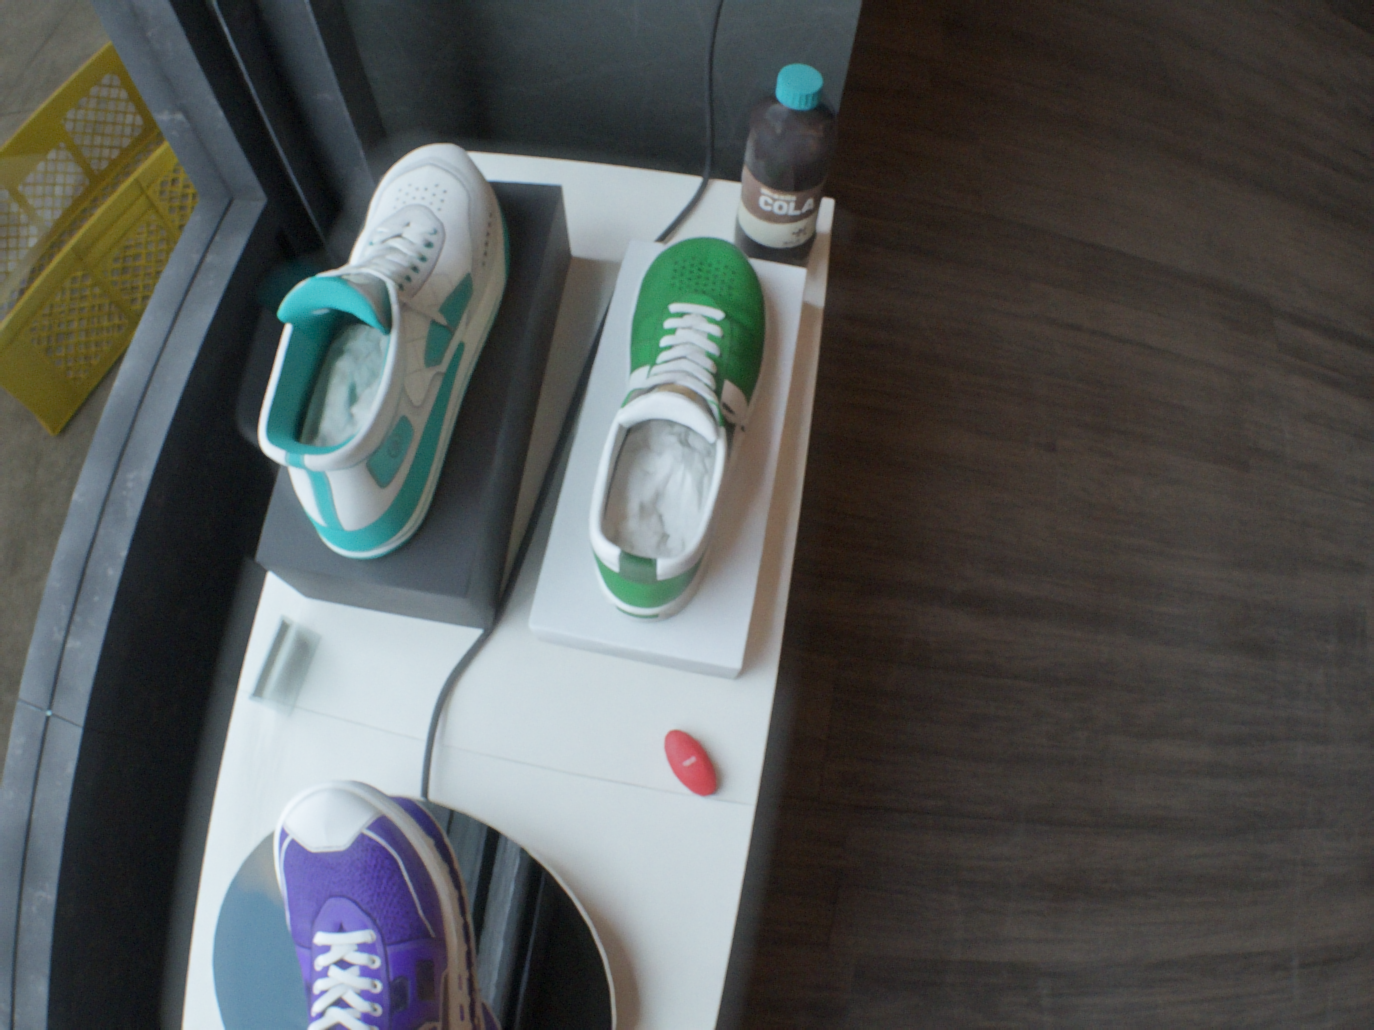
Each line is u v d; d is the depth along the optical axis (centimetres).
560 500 64.9
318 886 48.5
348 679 64.9
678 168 104.8
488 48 89.4
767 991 93.6
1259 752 102.7
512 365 63.1
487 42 88.5
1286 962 91.0
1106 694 106.3
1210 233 134.6
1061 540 113.8
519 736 63.7
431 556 58.1
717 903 59.6
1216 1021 88.8
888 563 112.6
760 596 67.7
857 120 139.6
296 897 48.6
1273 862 96.8
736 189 81.4
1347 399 123.5
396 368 49.6
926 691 106.7
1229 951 92.5
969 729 105.0
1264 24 163.1
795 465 71.5
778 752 104.1
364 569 57.7
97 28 156.0
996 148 138.6
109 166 134.7
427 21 85.9
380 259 53.8
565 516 64.5
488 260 61.7
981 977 93.6
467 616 62.4
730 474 63.1
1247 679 106.6
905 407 120.4
